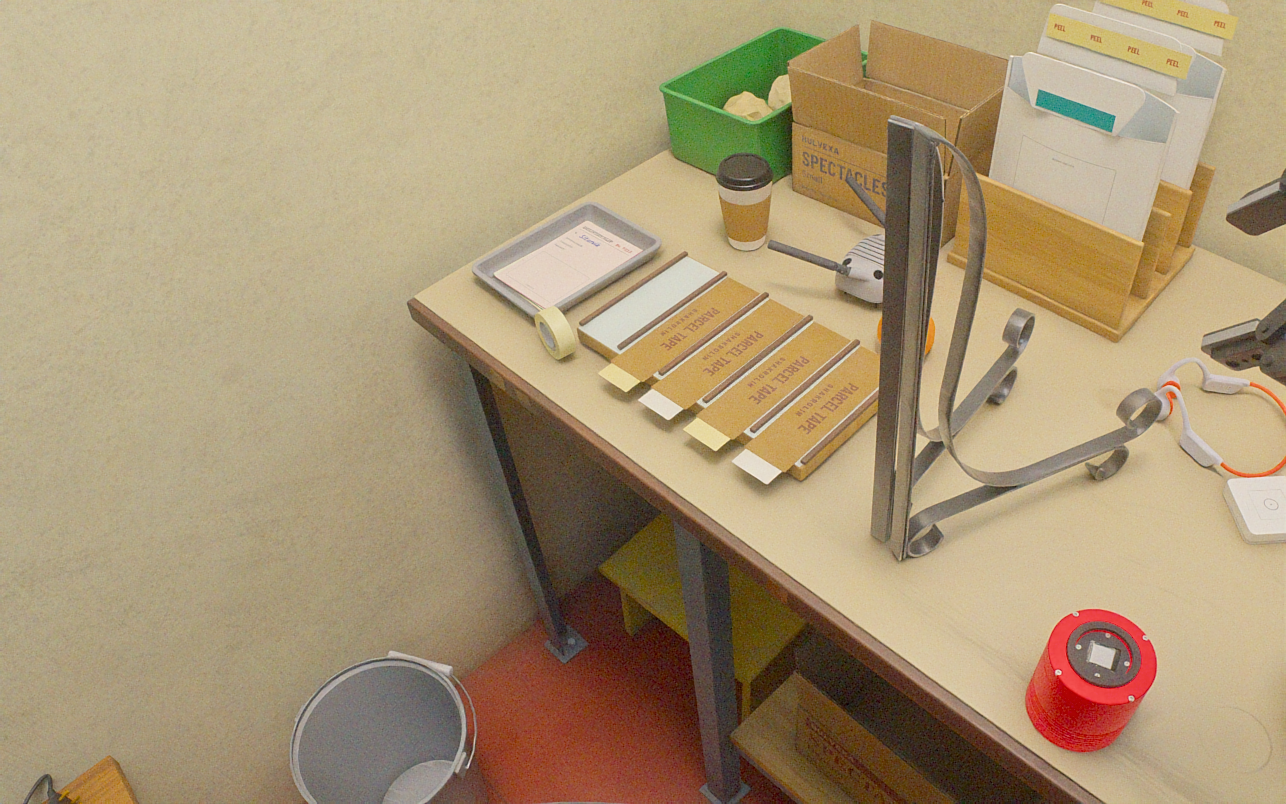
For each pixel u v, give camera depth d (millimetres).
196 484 1075
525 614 1700
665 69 1291
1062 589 747
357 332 1143
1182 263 1011
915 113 980
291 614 1286
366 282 1117
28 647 1002
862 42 1291
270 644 1283
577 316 1065
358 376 1177
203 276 960
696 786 1475
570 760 1530
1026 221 954
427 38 1012
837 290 1052
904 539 760
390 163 1060
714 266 1106
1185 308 974
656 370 951
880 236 1034
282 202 986
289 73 919
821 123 1098
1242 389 880
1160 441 846
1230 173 987
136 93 819
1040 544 781
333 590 1324
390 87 1011
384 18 963
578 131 1237
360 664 1366
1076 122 863
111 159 831
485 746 1561
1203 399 877
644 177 1265
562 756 1536
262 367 1068
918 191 521
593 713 1589
